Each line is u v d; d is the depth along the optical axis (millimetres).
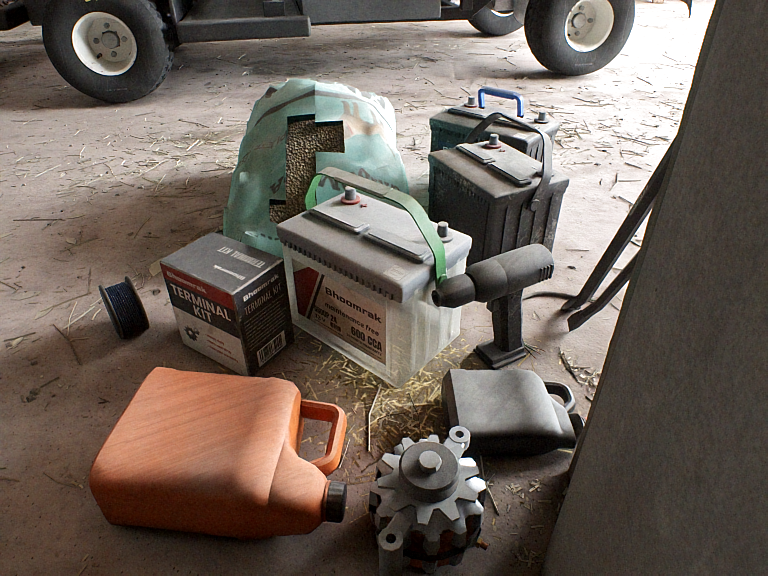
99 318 970
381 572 554
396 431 759
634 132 1769
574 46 2228
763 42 233
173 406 656
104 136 1755
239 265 804
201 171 1508
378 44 2921
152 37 1900
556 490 680
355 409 793
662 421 322
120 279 1073
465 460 606
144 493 578
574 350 896
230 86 2241
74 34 1857
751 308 240
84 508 659
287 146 1076
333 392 821
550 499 670
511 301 801
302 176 1074
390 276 724
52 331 940
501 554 612
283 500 574
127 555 610
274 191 1068
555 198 1004
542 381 768
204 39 1945
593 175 1481
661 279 329
